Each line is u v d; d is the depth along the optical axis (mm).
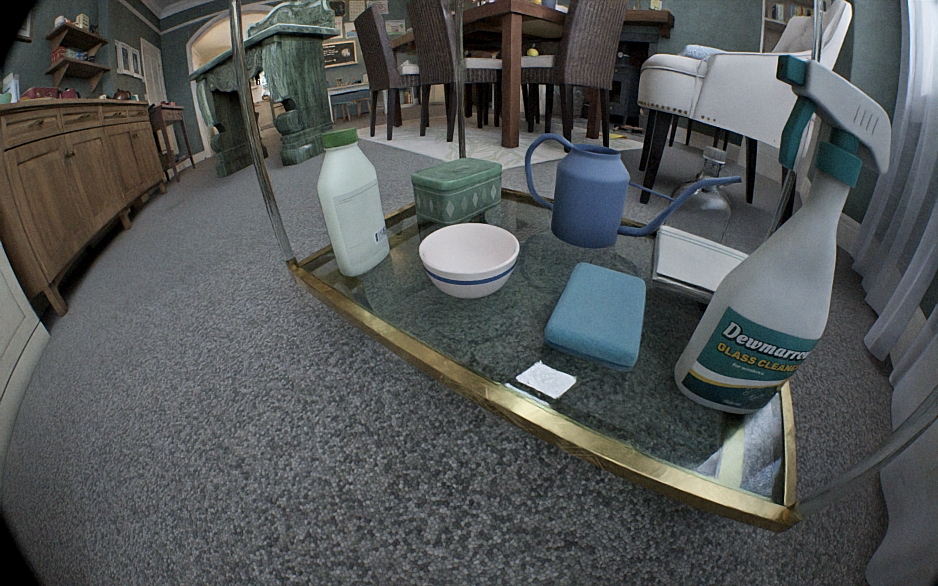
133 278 586
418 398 352
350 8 3718
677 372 235
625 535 216
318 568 184
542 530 230
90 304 469
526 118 2462
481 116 2030
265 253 649
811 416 269
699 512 218
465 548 217
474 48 1985
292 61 1215
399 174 1116
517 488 265
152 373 328
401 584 185
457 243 374
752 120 545
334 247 351
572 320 270
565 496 256
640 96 772
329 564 190
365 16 1313
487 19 1317
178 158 2242
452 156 1316
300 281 378
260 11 2822
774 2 1069
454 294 311
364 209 345
